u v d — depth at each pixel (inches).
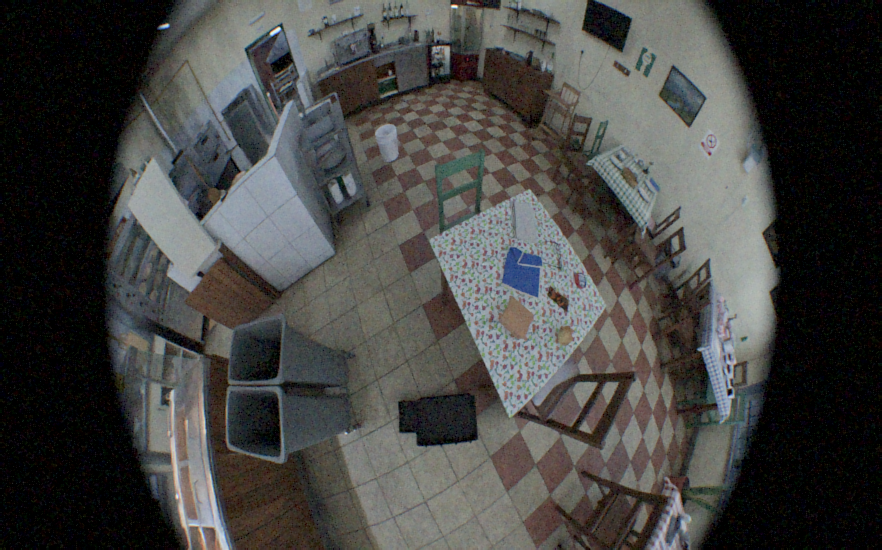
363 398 51.50
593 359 53.69
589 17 47.64
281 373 22.83
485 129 111.51
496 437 46.76
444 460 44.53
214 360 23.62
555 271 35.55
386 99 136.60
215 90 51.54
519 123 118.31
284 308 62.81
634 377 21.03
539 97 100.74
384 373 54.94
